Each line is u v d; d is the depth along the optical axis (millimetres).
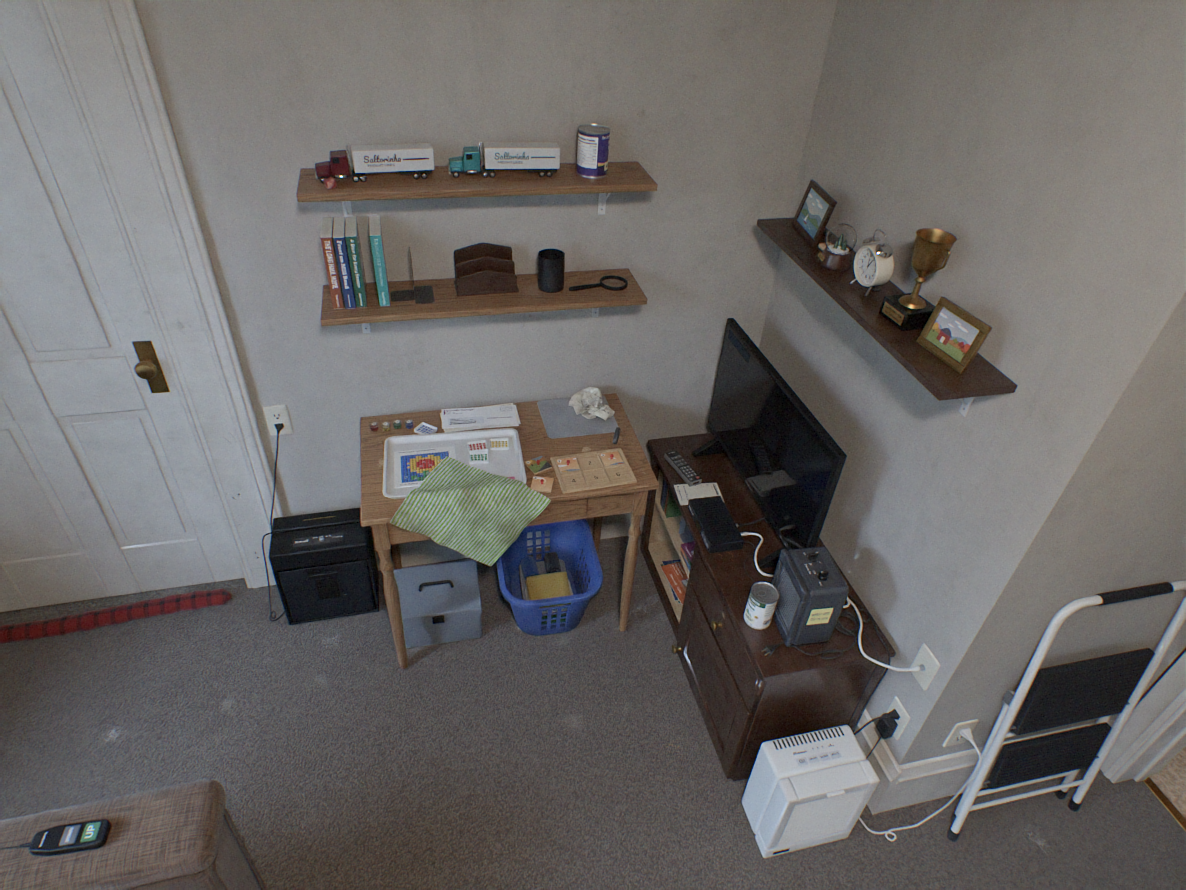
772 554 2224
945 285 1719
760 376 2242
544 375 2525
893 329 1705
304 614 2639
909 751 2070
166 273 2008
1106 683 1938
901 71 1790
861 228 2006
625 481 2227
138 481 2440
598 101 2017
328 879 2021
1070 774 2236
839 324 2157
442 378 2435
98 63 1694
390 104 1899
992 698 1984
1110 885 2129
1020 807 2288
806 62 2089
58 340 2100
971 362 1606
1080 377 1400
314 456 2502
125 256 2001
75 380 2178
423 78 1881
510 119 1990
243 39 1743
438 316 2063
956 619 1806
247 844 2080
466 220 2130
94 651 2534
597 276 2289
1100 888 2121
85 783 2190
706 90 2069
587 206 2191
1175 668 2121
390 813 2164
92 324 2095
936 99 1687
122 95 1741
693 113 2099
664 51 1980
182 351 2151
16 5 1638
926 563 1892
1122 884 2134
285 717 2380
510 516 2166
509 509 2149
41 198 1876
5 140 1786
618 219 2240
